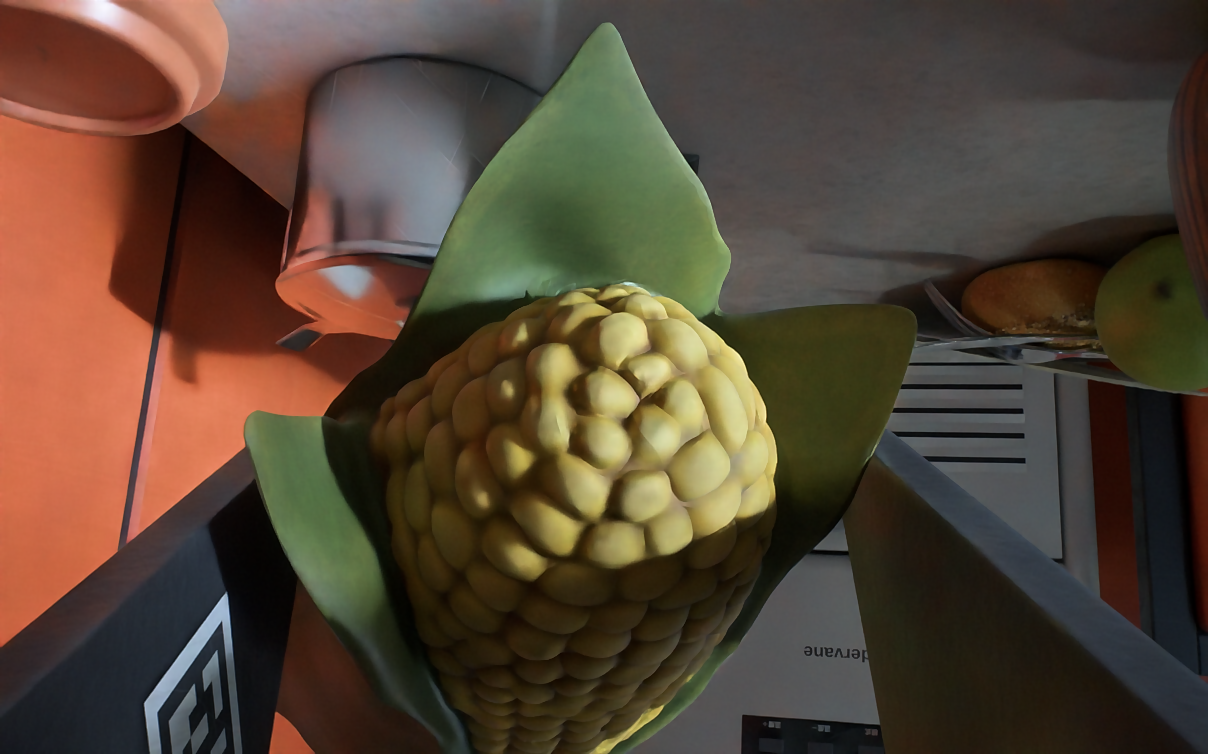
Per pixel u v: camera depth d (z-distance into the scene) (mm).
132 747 70
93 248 397
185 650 79
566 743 116
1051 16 299
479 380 94
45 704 59
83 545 392
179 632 79
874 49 320
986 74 330
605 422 87
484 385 93
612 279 107
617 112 94
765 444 94
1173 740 52
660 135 96
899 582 96
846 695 1139
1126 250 463
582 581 89
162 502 437
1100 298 442
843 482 104
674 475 87
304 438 93
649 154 97
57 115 229
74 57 206
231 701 89
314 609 122
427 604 98
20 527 362
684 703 125
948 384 1196
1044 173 395
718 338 101
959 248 472
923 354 640
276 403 525
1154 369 427
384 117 335
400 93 336
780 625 1173
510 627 95
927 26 307
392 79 338
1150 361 425
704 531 90
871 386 103
